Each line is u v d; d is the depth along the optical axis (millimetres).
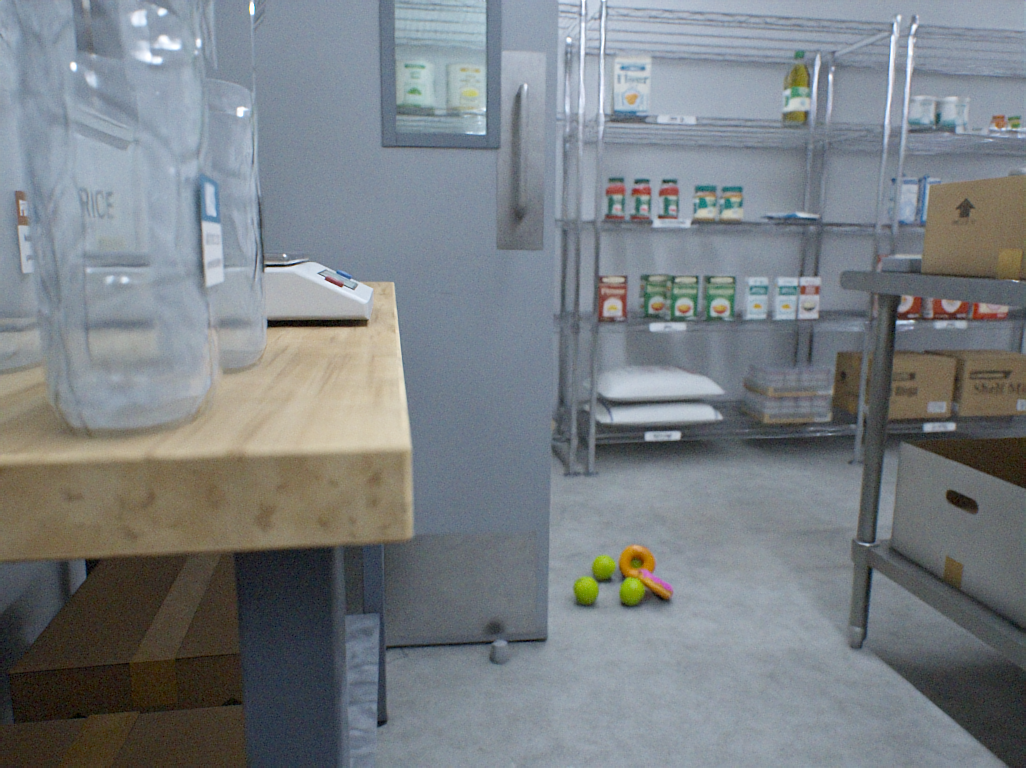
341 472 272
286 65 1533
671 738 1470
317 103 1552
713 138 3608
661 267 3679
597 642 1823
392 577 1747
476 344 1674
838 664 1736
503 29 1565
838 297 3853
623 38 3461
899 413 3447
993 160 3856
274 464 268
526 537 1765
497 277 1653
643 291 3300
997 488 1424
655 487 2994
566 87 3417
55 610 1326
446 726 1501
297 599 309
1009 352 3673
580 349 3686
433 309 1651
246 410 327
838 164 3729
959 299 1360
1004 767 1396
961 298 1355
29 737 738
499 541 1760
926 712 1559
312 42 1531
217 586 1064
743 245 3725
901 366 3407
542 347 1691
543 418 1720
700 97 3564
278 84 1538
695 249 3690
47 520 259
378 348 523
